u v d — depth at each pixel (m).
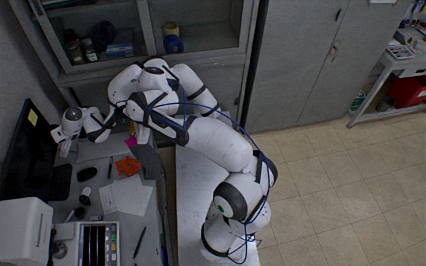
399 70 1.754
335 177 1.935
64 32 1.462
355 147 2.119
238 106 1.851
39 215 0.649
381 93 2.565
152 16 1.187
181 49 1.419
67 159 1.266
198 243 1.174
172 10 1.553
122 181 1.197
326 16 1.322
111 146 1.318
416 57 1.677
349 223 1.702
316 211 1.761
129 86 0.983
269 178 0.649
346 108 2.137
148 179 1.193
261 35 1.366
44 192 1.018
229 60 1.478
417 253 1.540
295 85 1.742
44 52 1.181
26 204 0.633
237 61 1.492
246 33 1.357
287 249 1.597
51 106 1.469
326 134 2.204
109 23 1.410
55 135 1.058
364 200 1.810
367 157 2.054
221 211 0.616
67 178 1.185
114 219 1.080
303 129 2.235
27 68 1.239
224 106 1.818
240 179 0.627
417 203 1.782
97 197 1.142
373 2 1.295
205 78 1.558
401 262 1.512
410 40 1.759
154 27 1.236
